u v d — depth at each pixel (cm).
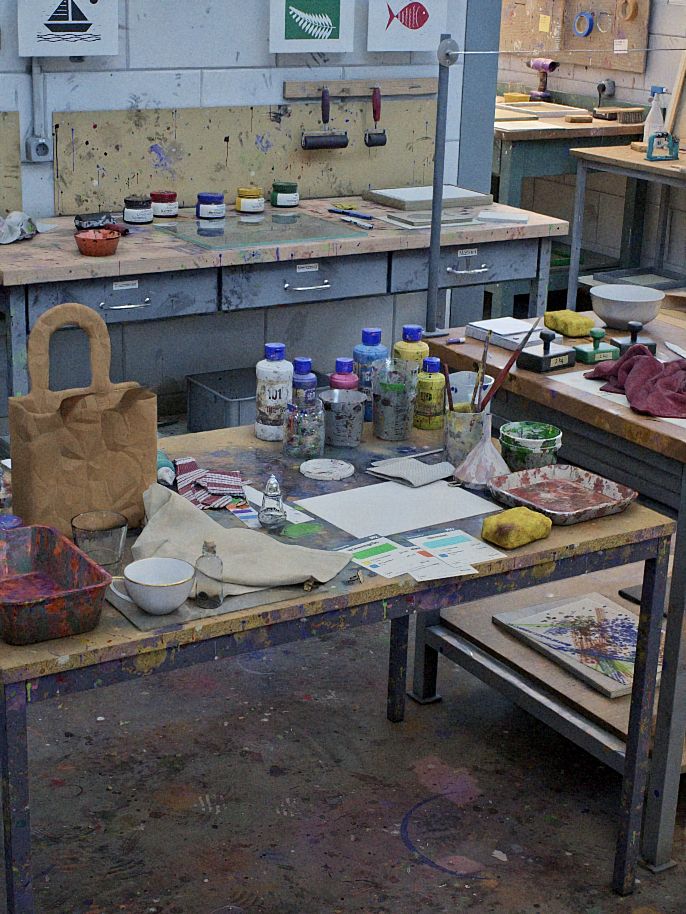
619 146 694.2
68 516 250.7
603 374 303.8
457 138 529.0
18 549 236.1
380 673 376.1
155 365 493.7
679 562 281.7
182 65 468.9
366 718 354.5
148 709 355.3
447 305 547.4
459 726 352.3
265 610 228.7
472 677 375.6
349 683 370.6
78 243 409.3
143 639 218.5
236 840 305.8
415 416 314.1
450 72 519.9
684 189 709.1
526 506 268.1
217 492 271.5
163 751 337.6
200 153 479.9
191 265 416.6
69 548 230.2
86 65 453.2
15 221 431.4
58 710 353.5
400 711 352.5
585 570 261.4
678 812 320.7
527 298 765.2
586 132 689.8
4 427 472.8
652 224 729.9
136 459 254.2
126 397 248.1
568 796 325.3
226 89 478.9
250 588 234.8
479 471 280.8
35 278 394.5
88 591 216.5
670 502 288.8
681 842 310.1
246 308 436.3
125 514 256.0
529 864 301.1
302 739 344.5
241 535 248.8
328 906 286.2
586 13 735.3
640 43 714.4
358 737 346.1
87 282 406.9
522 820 315.9
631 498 270.4
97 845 302.6
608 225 755.6
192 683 368.1
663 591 273.0
